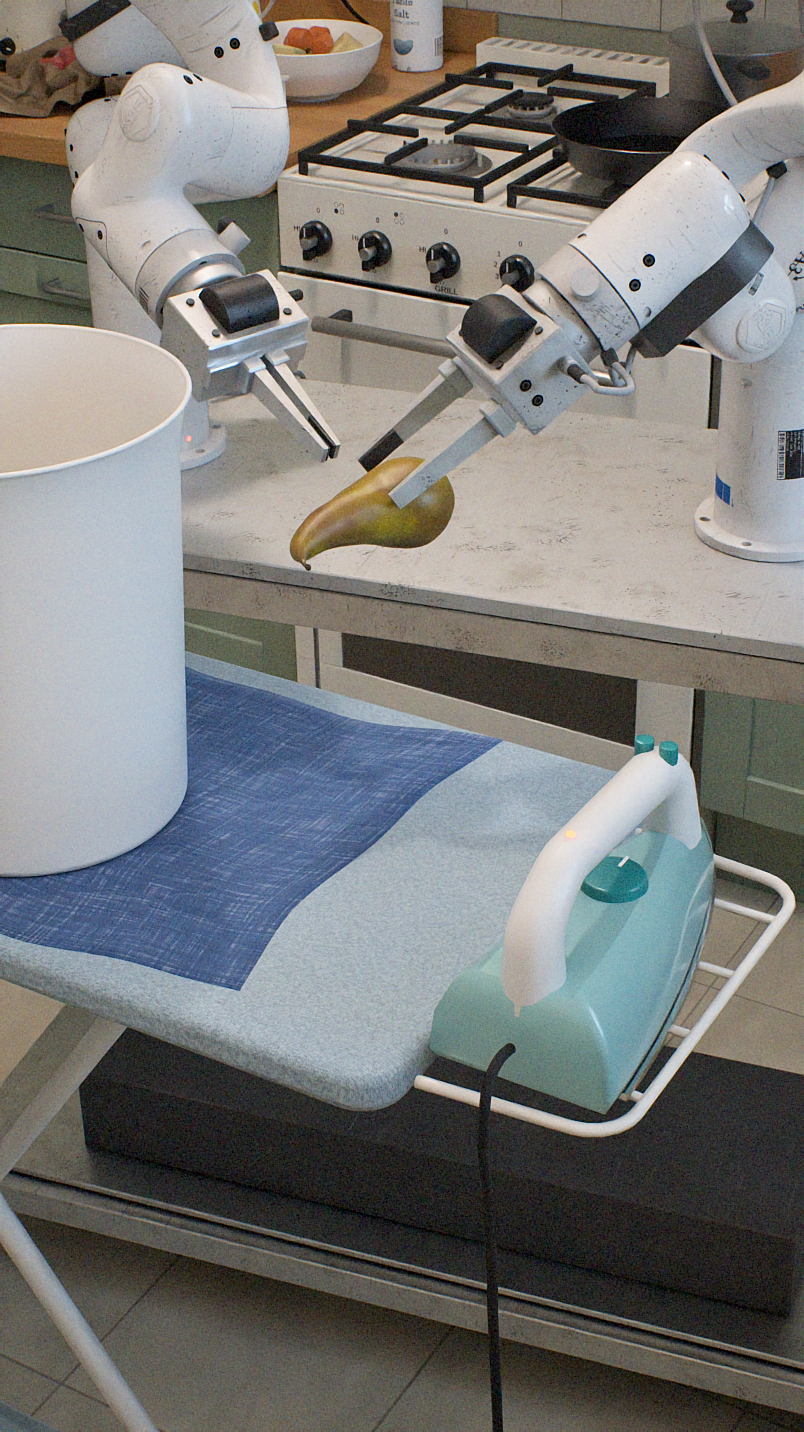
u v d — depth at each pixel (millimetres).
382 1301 2167
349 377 2796
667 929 1328
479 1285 2134
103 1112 2277
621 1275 2132
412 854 1468
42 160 2867
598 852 1261
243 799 1530
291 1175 2225
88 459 1299
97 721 1403
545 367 1434
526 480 1915
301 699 1648
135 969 1366
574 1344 2102
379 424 2028
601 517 1849
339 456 1968
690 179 1432
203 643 3168
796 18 2904
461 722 2959
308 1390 2216
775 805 2780
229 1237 2209
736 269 1455
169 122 1536
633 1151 2140
